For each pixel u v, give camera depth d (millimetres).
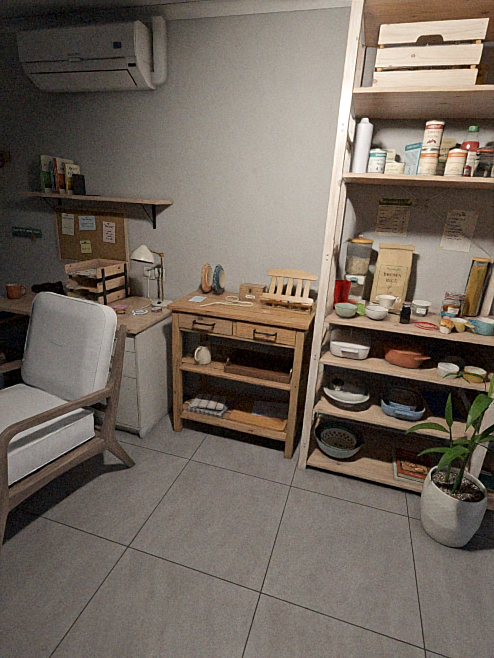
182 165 2312
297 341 1949
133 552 1566
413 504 1907
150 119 2285
